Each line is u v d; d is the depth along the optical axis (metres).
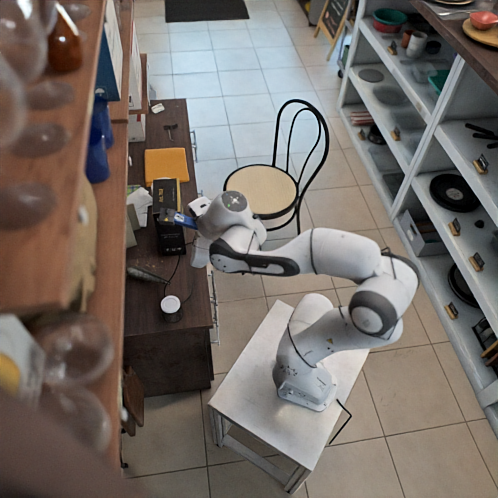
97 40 0.824
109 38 1.089
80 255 0.728
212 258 1.060
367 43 3.006
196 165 2.984
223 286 2.354
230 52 3.993
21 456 0.161
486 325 2.042
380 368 2.080
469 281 1.965
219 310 2.258
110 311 0.770
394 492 1.741
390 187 2.781
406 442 1.866
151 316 1.471
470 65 1.728
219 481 1.753
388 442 1.865
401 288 0.894
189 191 1.863
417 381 2.043
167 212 1.162
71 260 0.508
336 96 3.573
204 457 1.809
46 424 0.188
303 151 3.111
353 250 0.900
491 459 1.830
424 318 2.261
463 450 1.849
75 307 0.732
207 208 1.159
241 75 3.743
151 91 2.745
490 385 1.881
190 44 4.071
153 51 3.970
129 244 1.645
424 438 1.878
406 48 2.557
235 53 3.984
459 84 1.942
